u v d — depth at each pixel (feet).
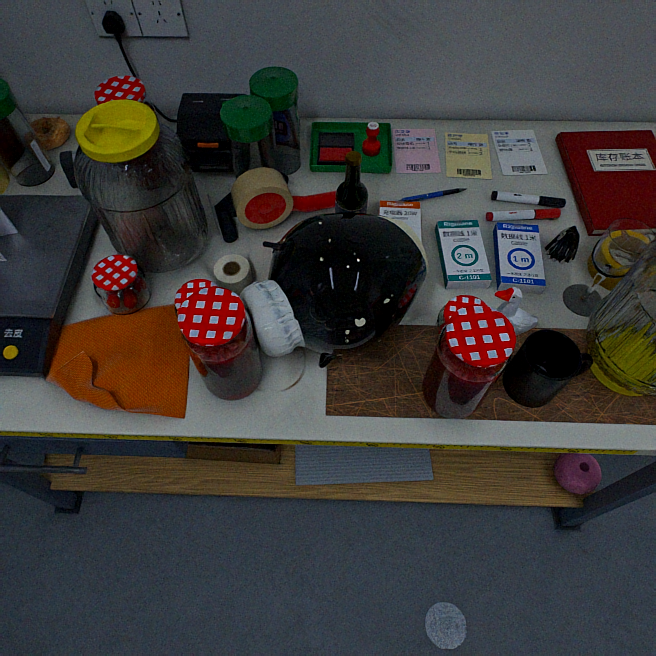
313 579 4.640
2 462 2.928
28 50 3.406
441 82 3.501
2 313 2.731
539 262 2.992
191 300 2.238
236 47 3.339
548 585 4.596
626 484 3.763
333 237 2.285
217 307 2.220
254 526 4.867
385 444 2.595
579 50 3.279
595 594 4.557
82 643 4.418
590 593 4.562
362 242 2.296
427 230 3.220
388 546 4.768
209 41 3.311
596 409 2.629
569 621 4.458
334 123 3.629
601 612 4.489
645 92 3.513
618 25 3.137
